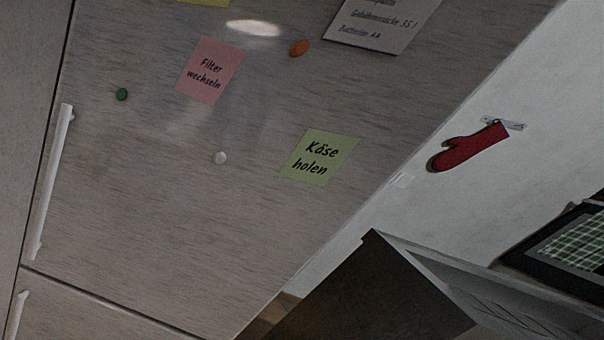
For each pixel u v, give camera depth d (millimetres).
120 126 542
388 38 377
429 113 402
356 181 466
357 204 481
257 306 630
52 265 764
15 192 722
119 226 644
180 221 593
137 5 448
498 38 352
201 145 513
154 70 482
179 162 539
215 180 534
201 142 511
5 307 956
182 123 506
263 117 465
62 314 844
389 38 376
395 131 422
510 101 1607
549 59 1496
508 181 1763
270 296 609
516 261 1871
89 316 812
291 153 476
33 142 642
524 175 1729
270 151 484
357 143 443
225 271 614
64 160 610
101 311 788
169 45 459
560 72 1505
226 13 420
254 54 431
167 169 552
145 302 724
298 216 518
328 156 461
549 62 1501
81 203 647
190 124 503
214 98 473
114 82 509
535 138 1643
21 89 594
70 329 864
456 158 1762
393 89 402
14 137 651
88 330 841
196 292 662
